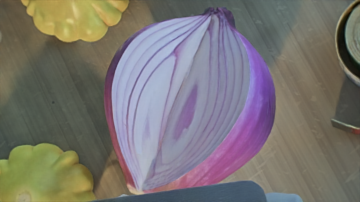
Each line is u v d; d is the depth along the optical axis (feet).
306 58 1.520
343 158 1.487
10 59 1.612
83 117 1.573
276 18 1.539
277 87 1.522
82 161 1.563
